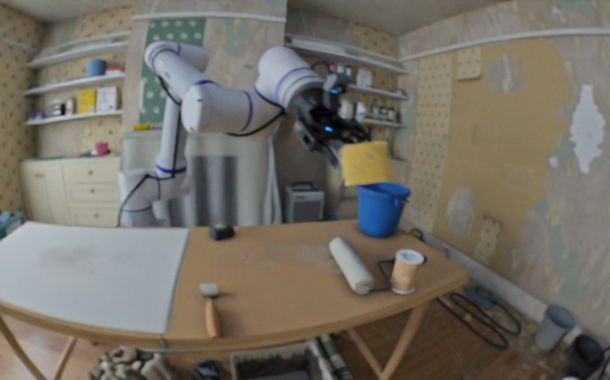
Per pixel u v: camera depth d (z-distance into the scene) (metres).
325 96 0.395
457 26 1.625
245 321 0.442
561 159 0.907
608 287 0.414
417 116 2.390
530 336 0.834
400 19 2.020
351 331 1.019
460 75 1.727
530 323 0.935
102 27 1.546
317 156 2.587
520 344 0.813
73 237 0.620
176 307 0.447
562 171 0.904
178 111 0.890
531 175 1.167
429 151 2.254
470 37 1.521
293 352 0.871
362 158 0.328
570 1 0.460
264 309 0.486
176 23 1.549
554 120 0.929
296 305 0.508
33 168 1.369
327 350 1.040
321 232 0.923
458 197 1.896
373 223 0.874
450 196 1.992
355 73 2.476
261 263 0.678
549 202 1.011
